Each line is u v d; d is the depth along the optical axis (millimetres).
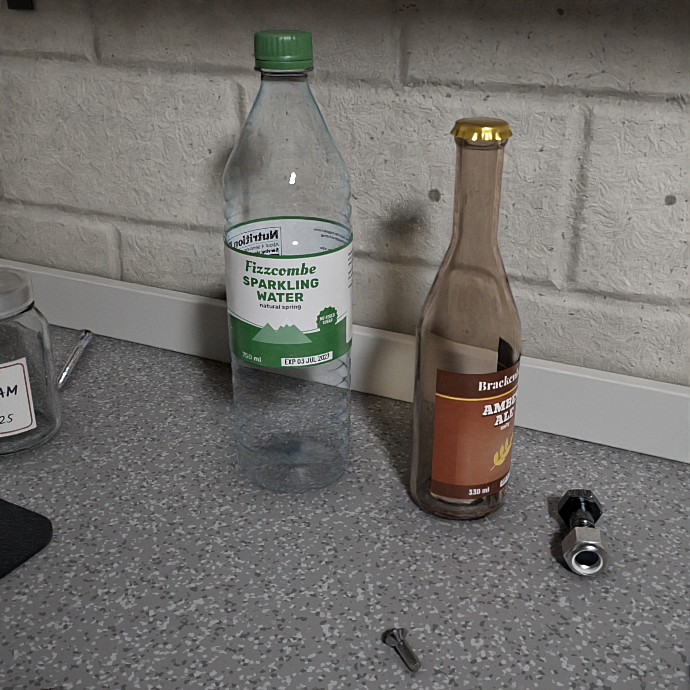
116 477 571
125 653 431
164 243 725
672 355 580
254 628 446
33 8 693
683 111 523
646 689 412
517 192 583
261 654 430
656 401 580
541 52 544
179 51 652
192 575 483
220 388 684
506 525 525
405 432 624
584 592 472
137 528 522
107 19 668
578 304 594
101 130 709
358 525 525
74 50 691
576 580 481
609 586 476
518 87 558
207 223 699
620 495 554
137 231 732
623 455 597
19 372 573
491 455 509
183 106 668
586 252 579
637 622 452
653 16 511
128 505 543
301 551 502
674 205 545
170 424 633
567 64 541
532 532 519
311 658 428
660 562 495
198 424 633
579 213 571
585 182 562
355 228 645
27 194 769
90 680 415
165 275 737
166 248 726
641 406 585
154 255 734
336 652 432
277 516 533
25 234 788
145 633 443
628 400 588
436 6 561
